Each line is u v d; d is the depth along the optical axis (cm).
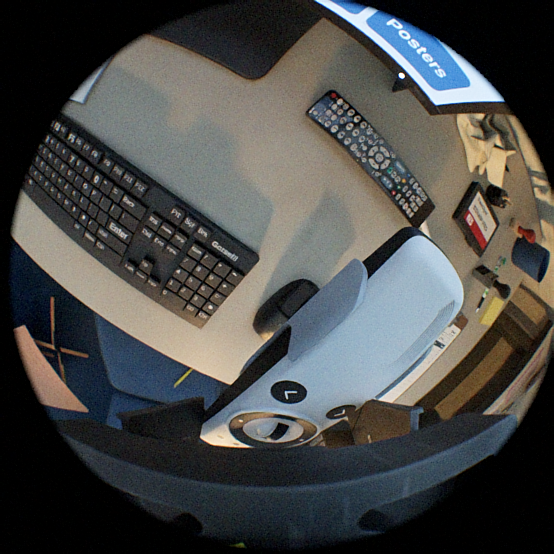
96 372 130.3
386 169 27.6
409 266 6.9
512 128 27.5
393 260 7.2
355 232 33.2
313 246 33.2
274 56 20.4
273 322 33.3
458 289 7.5
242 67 20.6
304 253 33.5
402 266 7.0
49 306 103.0
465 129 26.6
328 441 143.0
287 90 23.8
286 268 34.1
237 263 31.1
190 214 27.2
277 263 33.5
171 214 26.2
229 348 38.7
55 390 78.9
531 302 76.6
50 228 24.7
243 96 23.5
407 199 29.5
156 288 30.4
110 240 26.3
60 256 27.0
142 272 29.1
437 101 14.8
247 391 9.6
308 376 8.5
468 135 26.0
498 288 33.6
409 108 26.0
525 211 36.8
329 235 32.9
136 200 24.9
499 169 26.9
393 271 7.1
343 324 7.7
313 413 9.4
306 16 17.5
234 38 18.4
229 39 18.3
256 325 35.1
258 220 30.6
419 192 29.3
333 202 31.0
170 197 26.1
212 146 25.7
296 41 19.7
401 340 7.9
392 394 53.1
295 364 8.4
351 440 150.4
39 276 93.5
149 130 23.2
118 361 70.8
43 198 21.0
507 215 36.3
